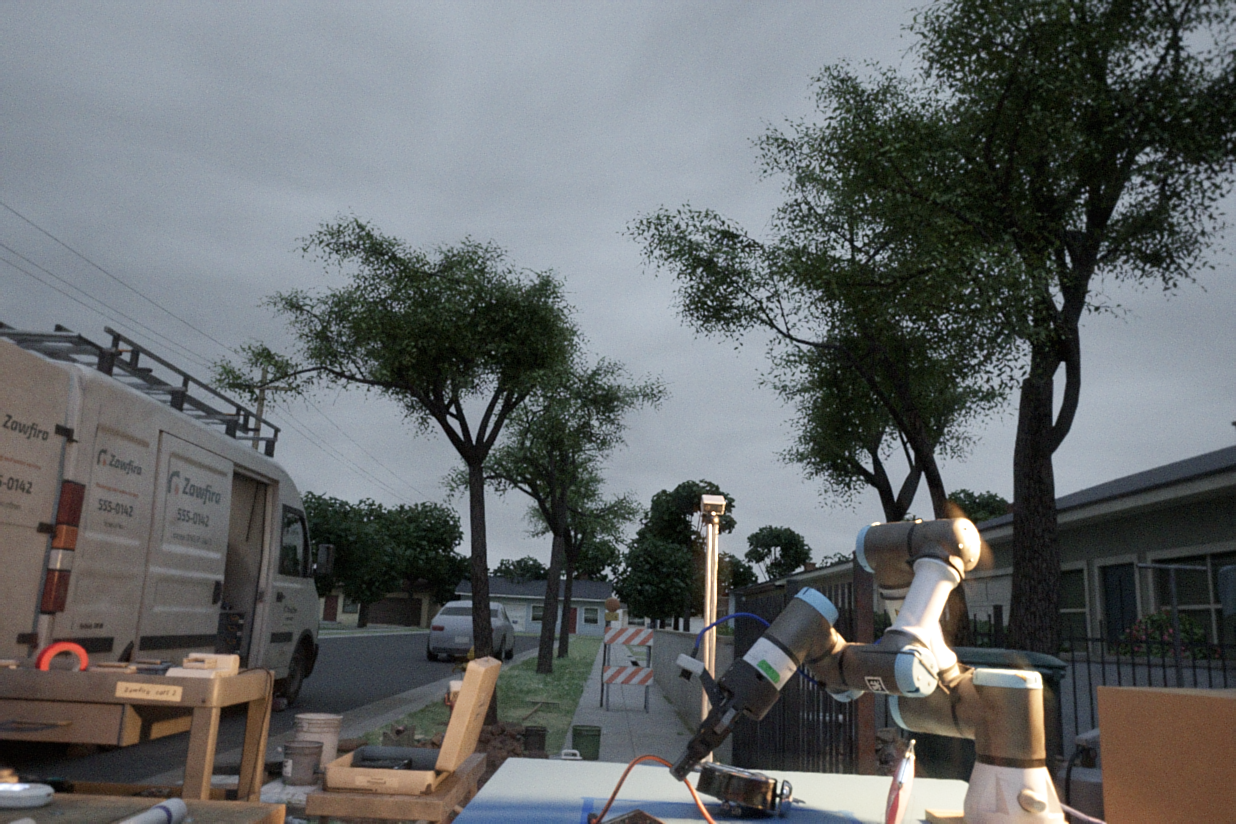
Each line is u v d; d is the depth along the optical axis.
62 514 5.796
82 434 5.999
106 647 6.315
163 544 7.092
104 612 6.284
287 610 9.844
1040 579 6.484
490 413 9.968
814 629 1.270
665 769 1.752
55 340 6.511
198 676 2.591
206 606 7.880
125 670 2.558
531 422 17.915
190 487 7.561
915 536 1.356
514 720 9.971
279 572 9.577
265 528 9.461
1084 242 6.620
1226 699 2.515
